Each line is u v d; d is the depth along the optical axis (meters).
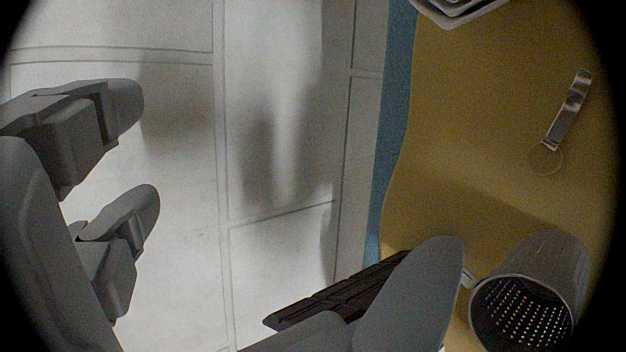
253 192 0.367
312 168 0.420
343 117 0.437
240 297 0.396
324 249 0.481
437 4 0.179
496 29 0.197
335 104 0.417
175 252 0.322
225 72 0.308
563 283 0.122
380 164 0.309
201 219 0.333
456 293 0.059
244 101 0.330
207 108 0.306
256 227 0.384
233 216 0.358
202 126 0.308
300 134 0.391
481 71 0.212
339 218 0.487
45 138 0.063
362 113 0.457
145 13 0.247
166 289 0.325
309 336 0.050
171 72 0.275
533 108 0.186
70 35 0.215
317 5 0.358
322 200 0.453
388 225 0.310
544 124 0.181
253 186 0.365
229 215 0.354
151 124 0.276
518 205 0.201
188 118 0.297
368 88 0.452
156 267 0.312
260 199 0.376
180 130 0.294
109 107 0.100
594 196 0.158
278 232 0.410
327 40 0.381
